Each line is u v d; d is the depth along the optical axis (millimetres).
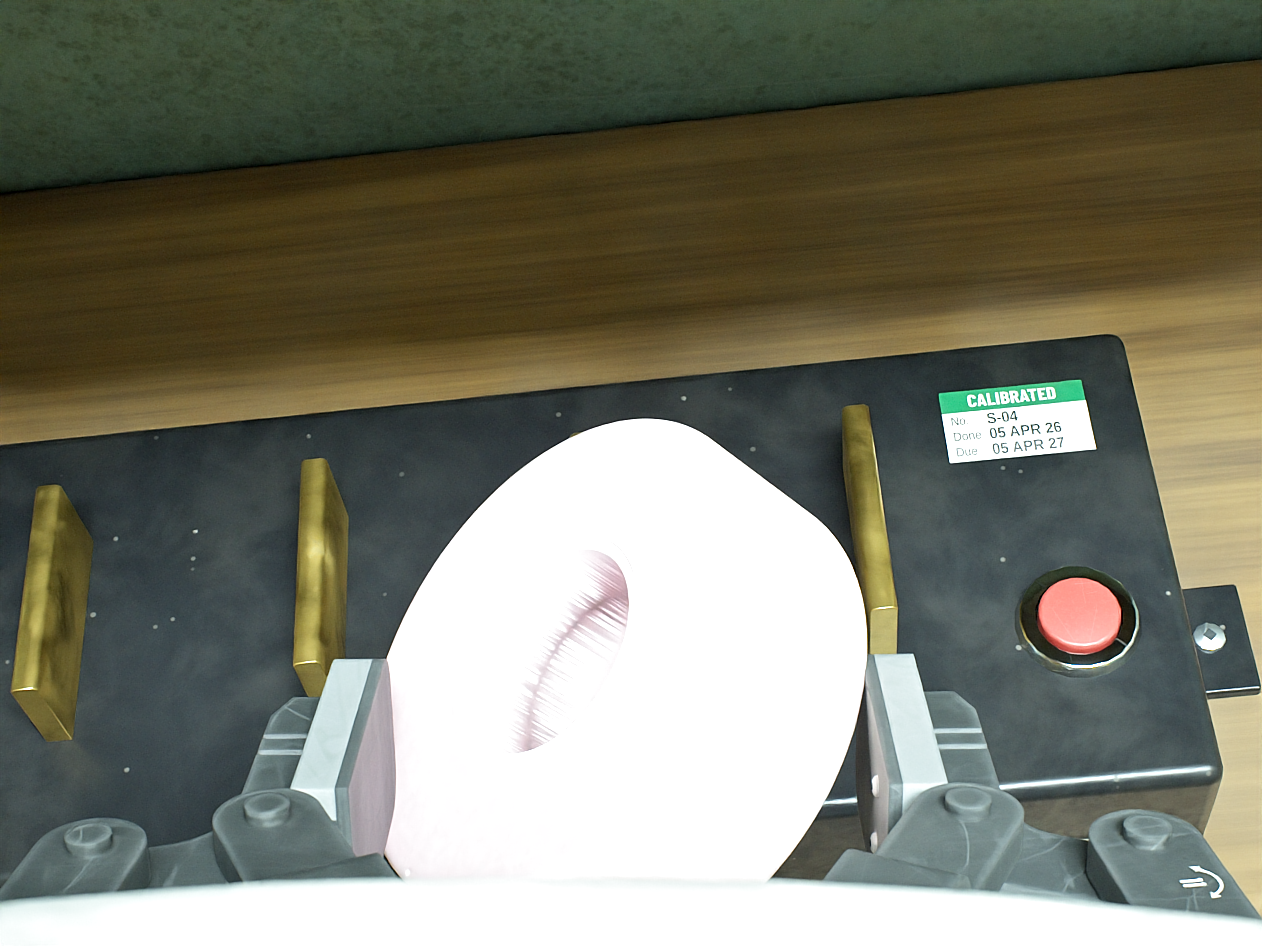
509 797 259
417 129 635
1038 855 226
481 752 268
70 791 462
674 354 581
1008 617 463
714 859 250
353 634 477
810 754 252
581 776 251
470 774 266
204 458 509
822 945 68
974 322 577
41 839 223
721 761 244
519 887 72
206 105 622
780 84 628
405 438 506
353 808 238
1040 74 630
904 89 632
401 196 623
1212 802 450
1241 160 600
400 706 285
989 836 221
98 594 490
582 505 278
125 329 605
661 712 246
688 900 71
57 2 585
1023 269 586
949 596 468
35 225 631
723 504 258
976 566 471
